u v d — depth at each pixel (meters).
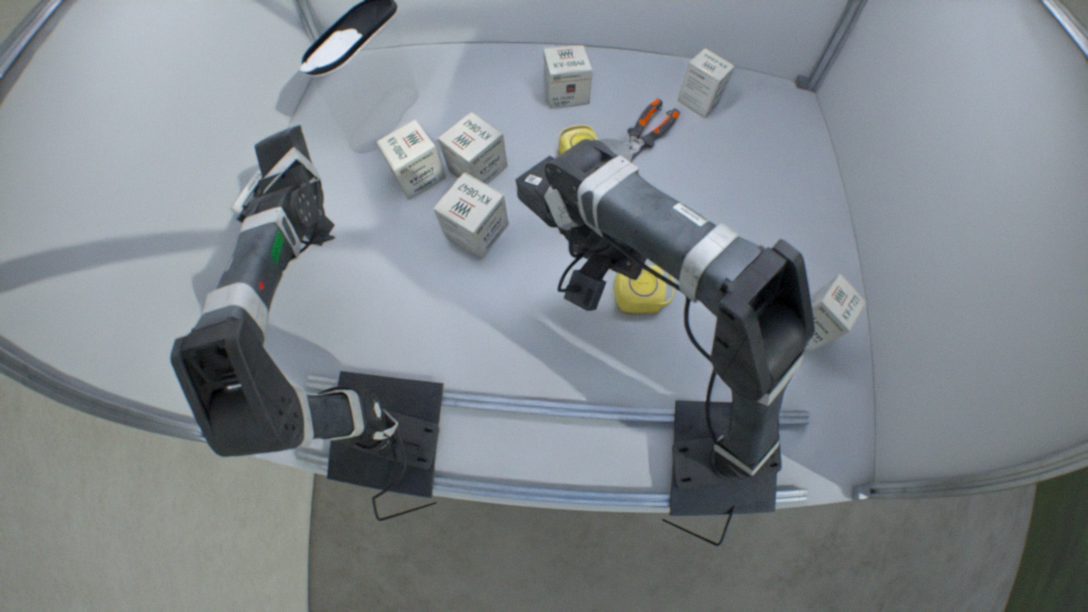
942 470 0.511
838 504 1.378
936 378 0.572
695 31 0.926
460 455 0.730
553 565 1.337
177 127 0.560
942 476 0.507
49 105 0.184
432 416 0.723
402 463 0.698
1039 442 0.282
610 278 0.826
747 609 1.271
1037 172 0.294
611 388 0.766
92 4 0.172
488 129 0.800
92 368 0.406
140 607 0.428
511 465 0.726
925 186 0.607
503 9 0.917
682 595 1.299
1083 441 0.169
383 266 0.830
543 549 1.353
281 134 0.473
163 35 0.422
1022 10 0.169
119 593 0.373
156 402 0.578
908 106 0.620
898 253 0.706
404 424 0.708
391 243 0.845
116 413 0.445
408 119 0.940
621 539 1.364
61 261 0.317
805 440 0.736
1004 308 0.408
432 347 0.785
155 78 0.452
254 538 0.998
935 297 0.592
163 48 0.439
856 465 0.718
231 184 0.772
